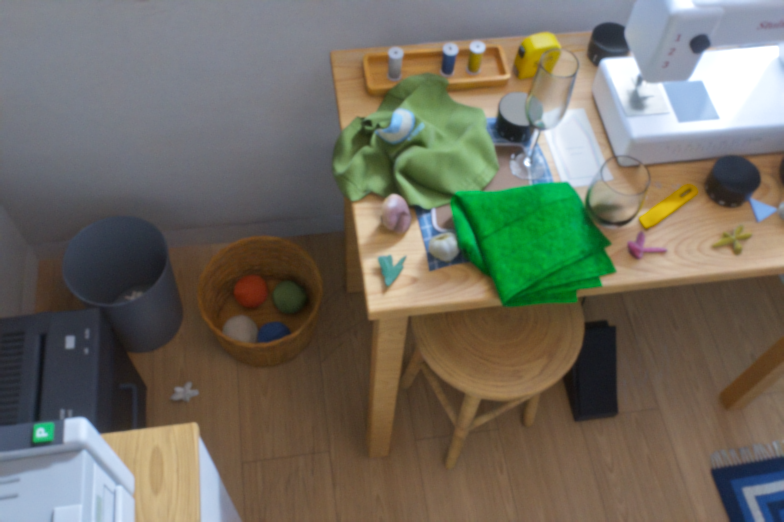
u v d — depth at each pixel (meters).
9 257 1.742
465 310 1.411
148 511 0.945
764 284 1.998
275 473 1.696
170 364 1.813
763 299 1.975
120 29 1.369
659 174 1.220
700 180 1.217
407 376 1.737
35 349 1.388
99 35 1.373
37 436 0.763
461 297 1.092
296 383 1.803
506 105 1.219
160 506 0.949
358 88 1.282
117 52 1.412
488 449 1.745
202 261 1.956
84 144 1.604
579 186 1.201
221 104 1.564
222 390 1.786
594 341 1.724
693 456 1.758
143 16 1.353
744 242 1.162
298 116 1.627
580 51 1.349
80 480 0.764
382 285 1.096
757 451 1.768
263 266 1.888
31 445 0.762
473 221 1.107
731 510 1.695
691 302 1.961
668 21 1.013
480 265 1.096
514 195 1.130
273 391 1.791
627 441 1.769
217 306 1.851
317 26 1.429
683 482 1.727
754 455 1.766
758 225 1.179
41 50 1.383
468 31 1.494
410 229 1.146
